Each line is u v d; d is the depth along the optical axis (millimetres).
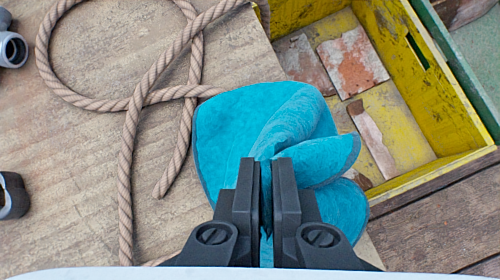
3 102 370
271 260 191
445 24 1070
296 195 99
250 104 323
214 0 364
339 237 86
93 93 361
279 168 116
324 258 78
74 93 352
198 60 343
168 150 343
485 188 1050
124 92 358
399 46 984
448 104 883
